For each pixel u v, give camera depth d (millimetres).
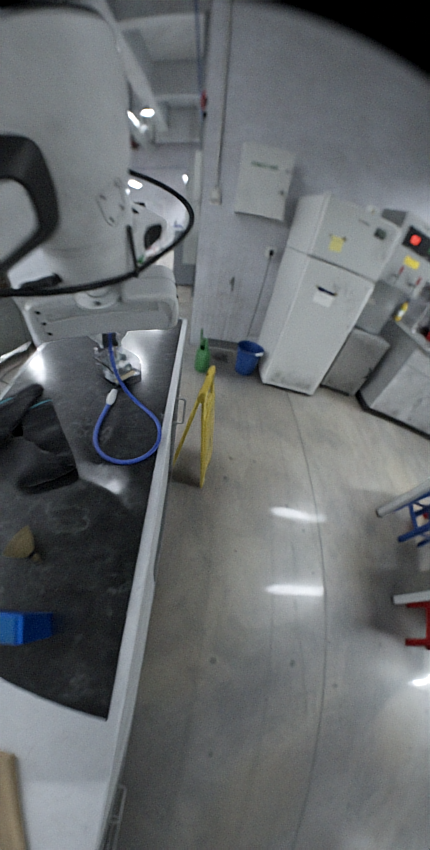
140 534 253
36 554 239
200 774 652
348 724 661
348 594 973
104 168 57
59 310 194
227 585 1054
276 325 1365
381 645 815
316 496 1252
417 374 1064
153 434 319
